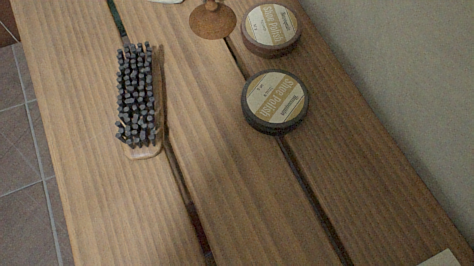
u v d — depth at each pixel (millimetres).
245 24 448
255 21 450
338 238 363
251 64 448
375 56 421
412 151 423
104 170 385
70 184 379
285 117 390
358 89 479
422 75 364
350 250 355
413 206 374
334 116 418
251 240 356
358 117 418
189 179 382
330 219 368
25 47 453
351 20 439
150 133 388
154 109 401
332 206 372
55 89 428
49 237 788
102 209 368
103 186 378
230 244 354
